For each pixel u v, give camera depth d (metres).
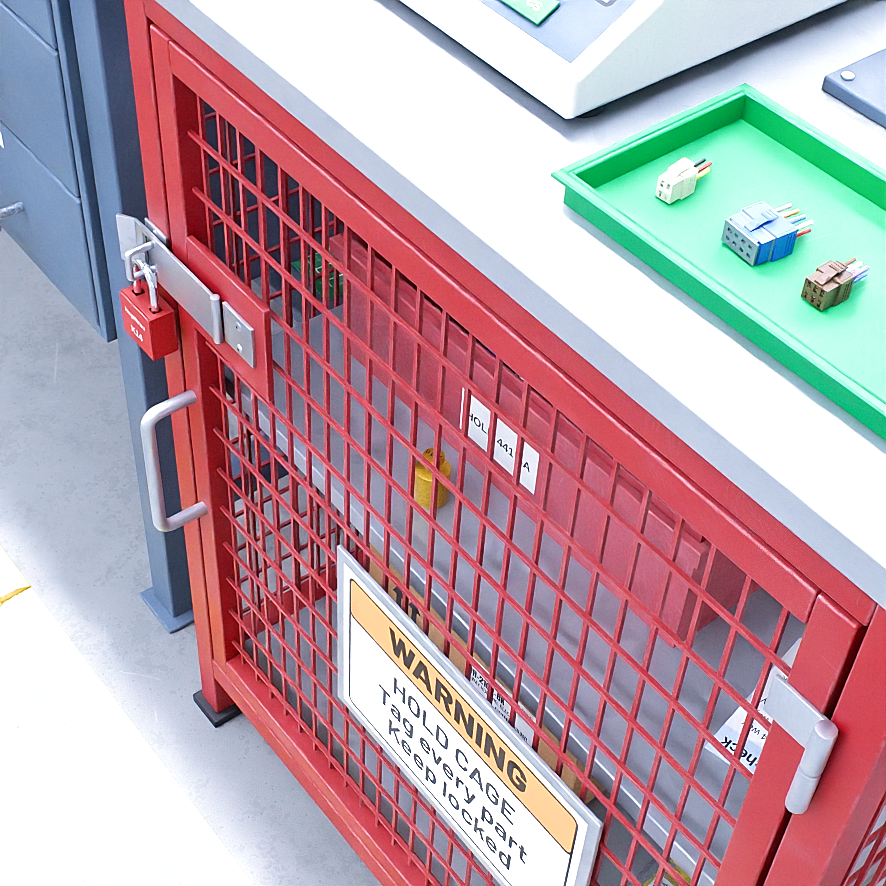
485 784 1.126
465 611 1.123
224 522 1.380
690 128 0.845
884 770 0.750
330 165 0.910
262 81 0.912
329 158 0.907
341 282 1.838
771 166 0.840
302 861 1.523
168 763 1.595
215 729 1.626
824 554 0.677
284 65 0.895
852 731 0.733
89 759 1.593
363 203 0.902
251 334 1.108
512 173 0.831
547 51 0.841
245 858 1.523
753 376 0.725
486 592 1.136
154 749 1.606
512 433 1.153
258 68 0.909
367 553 1.139
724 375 0.725
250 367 1.143
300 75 0.888
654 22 0.840
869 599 0.681
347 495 1.133
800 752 0.776
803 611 0.723
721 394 0.716
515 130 0.859
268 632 1.416
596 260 0.781
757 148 0.851
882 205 0.817
